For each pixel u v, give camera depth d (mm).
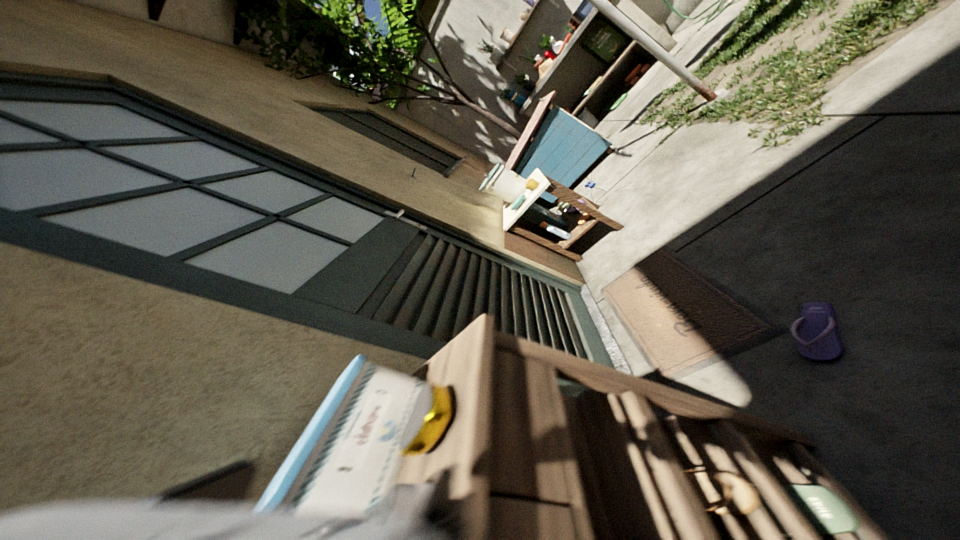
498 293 1130
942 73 756
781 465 534
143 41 1319
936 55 792
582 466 401
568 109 3061
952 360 496
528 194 1576
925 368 514
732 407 711
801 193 878
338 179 1174
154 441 331
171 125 948
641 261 1284
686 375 846
